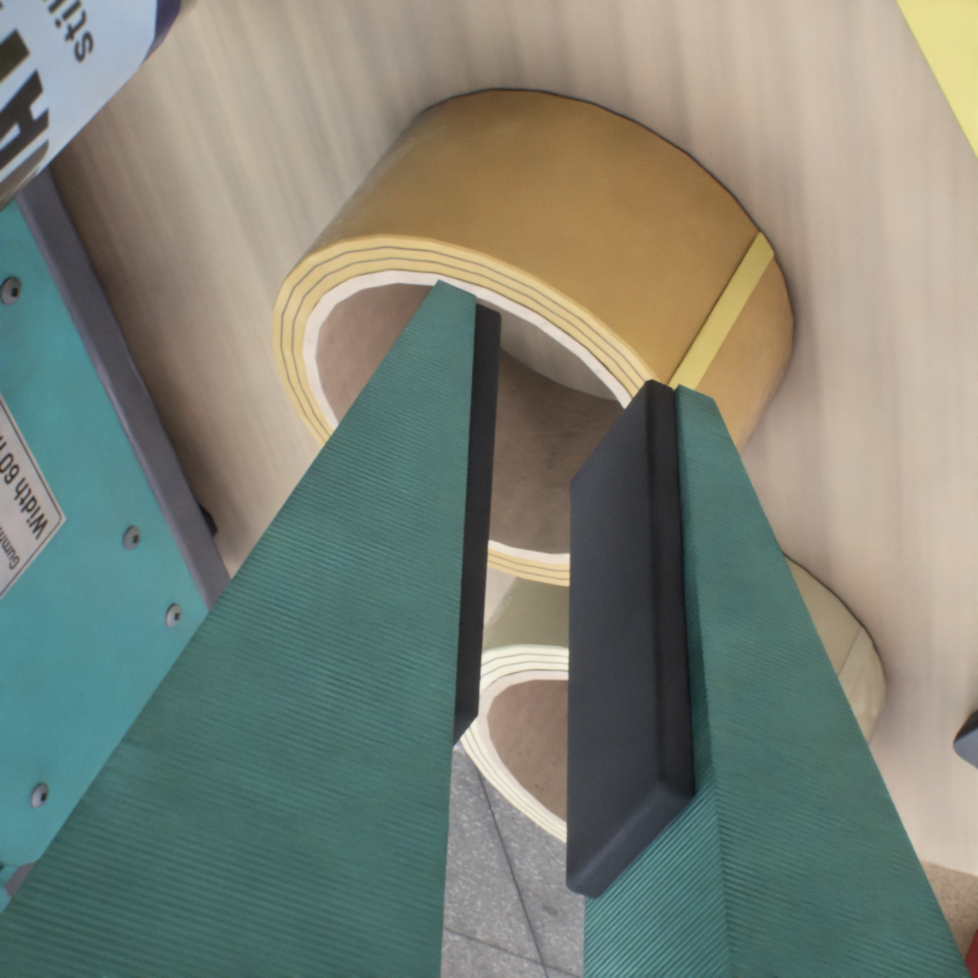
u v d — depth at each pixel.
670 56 0.356
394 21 0.382
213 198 0.451
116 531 0.512
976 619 0.435
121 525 0.513
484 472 0.101
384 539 0.092
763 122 0.357
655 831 0.094
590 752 0.101
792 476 0.428
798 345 0.396
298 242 0.449
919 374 0.386
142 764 0.076
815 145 0.355
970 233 0.354
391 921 0.076
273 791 0.078
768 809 0.092
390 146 0.402
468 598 0.094
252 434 0.520
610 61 0.363
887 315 0.378
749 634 0.101
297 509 0.091
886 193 0.356
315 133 0.418
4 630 0.480
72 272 0.472
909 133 0.343
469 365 0.106
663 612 0.100
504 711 0.485
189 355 0.506
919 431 0.399
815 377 0.401
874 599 0.447
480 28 0.372
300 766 0.079
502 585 0.518
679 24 0.349
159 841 0.073
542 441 0.431
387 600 0.089
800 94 0.348
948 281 0.365
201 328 0.494
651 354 0.350
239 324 0.485
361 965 0.074
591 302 0.346
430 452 0.099
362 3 0.382
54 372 0.475
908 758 0.489
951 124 0.338
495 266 0.347
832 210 0.365
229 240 0.461
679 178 0.367
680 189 0.366
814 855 0.091
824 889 0.090
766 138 0.359
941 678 0.458
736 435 0.377
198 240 0.466
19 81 0.281
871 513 0.425
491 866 2.727
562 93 0.375
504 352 0.442
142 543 0.523
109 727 0.529
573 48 0.365
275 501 0.541
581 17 0.359
